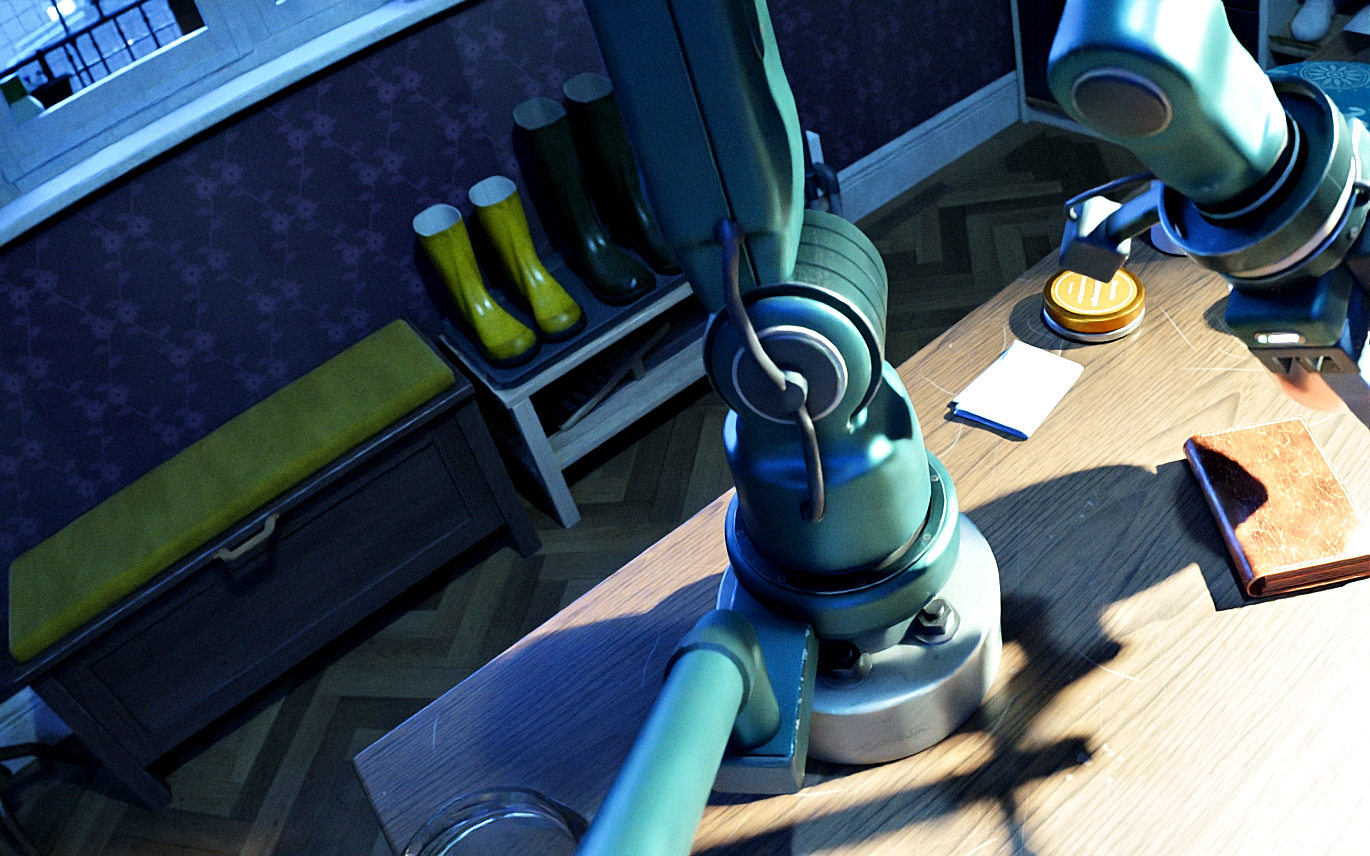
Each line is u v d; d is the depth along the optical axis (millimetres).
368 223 1928
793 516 406
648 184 333
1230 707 430
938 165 2822
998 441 611
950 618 453
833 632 428
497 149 2033
